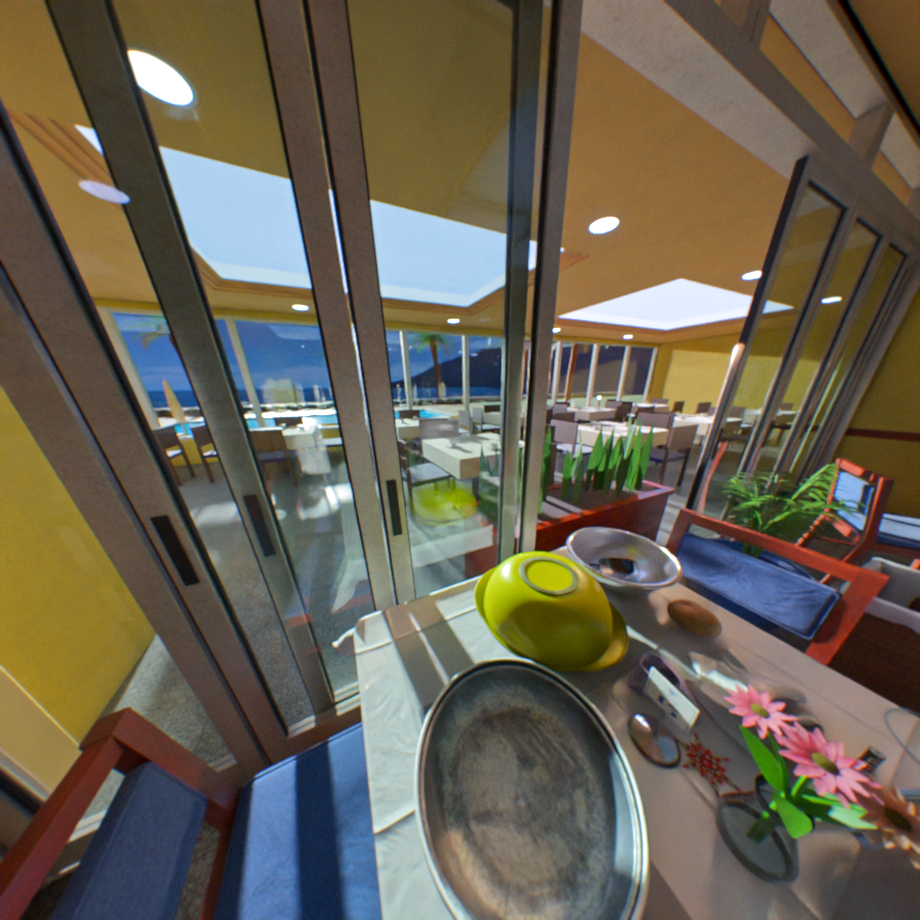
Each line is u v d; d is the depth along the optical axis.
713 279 2.950
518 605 0.530
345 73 0.424
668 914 0.283
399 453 0.674
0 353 0.371
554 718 0.446
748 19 0.691
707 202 1.677
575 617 0.499
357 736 0.594
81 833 0.636
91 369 0.411
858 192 1.181
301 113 0.418
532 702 0.467
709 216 1.820
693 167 1.401
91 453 0.439
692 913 0.284
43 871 0.277
